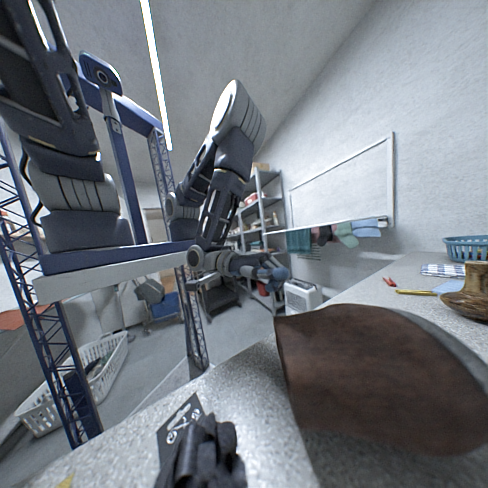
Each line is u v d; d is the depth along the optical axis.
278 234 1.748
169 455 0.135
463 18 0.512
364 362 0.109
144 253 0.316
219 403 0.172
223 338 1.320
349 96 0.857
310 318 0.158
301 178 1.285
